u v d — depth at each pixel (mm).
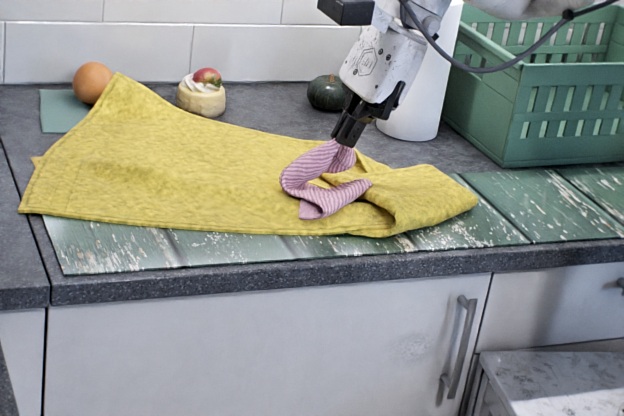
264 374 1509
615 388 1582
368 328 1538
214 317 1438
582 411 1522
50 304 1326
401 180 1655
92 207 1478
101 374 1416
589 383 1585
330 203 1523
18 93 1801
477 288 1575
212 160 1664
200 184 1555
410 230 1552
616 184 1791
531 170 1795
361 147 1794
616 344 1728
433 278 1539
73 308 1359
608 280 1660
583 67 1764
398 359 1583
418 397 1630
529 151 1798
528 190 1724
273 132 1800
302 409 1561
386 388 1600
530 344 1662
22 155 1604
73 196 1498
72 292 1326
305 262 1440
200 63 1929
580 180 1786
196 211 1508
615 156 1876
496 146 1802
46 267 1346
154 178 1545
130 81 1775
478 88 1838
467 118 1873
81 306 1362
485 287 1580
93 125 1715
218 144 1719
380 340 1555
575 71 1761
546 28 2075
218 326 1447
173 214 1491
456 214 1596
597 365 1629
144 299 1389
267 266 1418
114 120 1744
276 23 1946
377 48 1515
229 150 1704
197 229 1470
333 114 1903
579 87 1780
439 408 1655
